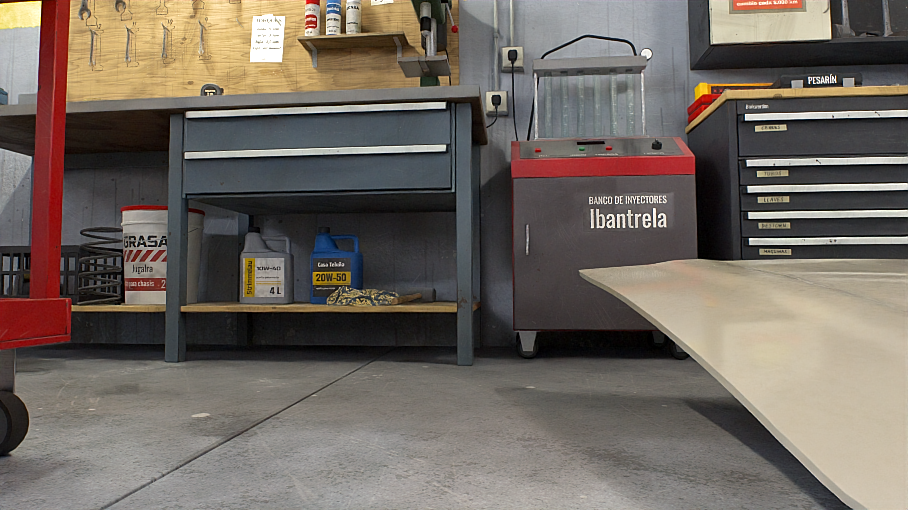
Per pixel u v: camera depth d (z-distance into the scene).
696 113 2.290
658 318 0.891
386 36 2.488
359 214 2.587
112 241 2.104
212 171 2.009
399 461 0.871
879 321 0.761
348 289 2.092
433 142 1.939
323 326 2.576
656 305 0.958
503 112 2.508
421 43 2.491
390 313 2.550
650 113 2.487
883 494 0.466
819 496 0.712
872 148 1.917
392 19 2.597
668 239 1.987
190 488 0.754
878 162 1.888
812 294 0.905
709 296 0.974
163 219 2.226
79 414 1.187
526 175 2.064
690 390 1.435
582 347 2.430
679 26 2.494
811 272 1.102
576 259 2.014
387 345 2.544
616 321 1.989
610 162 2.038
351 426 1.089
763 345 0.741
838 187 1.896
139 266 2.213
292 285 2.239
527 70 2.548
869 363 0.660
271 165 1.990
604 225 2.010
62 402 1.309
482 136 2.396
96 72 2.724
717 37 2.210
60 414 1.186
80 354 2.231
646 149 2.086
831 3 2.422
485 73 2.565
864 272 1.080
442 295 2.532
